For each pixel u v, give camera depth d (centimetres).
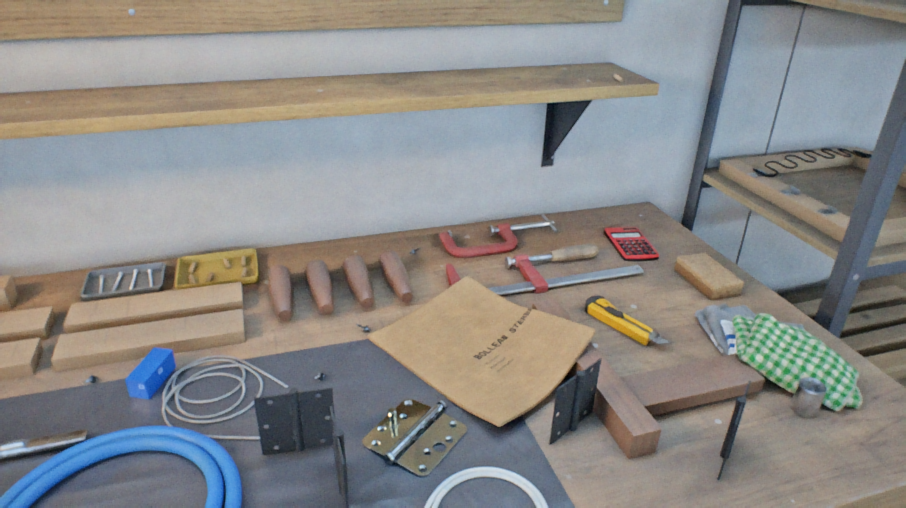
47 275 112.3
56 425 80.8
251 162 115.1
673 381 87.1
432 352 95.4
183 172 112.3
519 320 99.9
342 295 109.3
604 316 103.7
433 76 113.7
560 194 139.0
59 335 97.3
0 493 71.5
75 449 75.4
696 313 106.2
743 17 132.6
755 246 165.2
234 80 107.8
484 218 135.8
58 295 106.9
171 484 73.3
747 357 90.3
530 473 76.3
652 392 85.1
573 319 104.9
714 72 136.2
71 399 85.0
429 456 77.6
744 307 108.0
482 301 105.3
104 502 70.9
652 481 75.8
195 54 104.2
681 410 86.6
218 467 75.7
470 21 113.7
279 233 123.1
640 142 139.1
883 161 101.8
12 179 104.3
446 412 85.0
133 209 112.5
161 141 108.7
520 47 120.7
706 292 111.7
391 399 86.9
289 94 101.1
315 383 89.3
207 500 69.9
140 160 109.1
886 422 85.5
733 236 161.1
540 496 72.6
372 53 112.8
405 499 72.5
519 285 111.5
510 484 74.7
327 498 72.3
